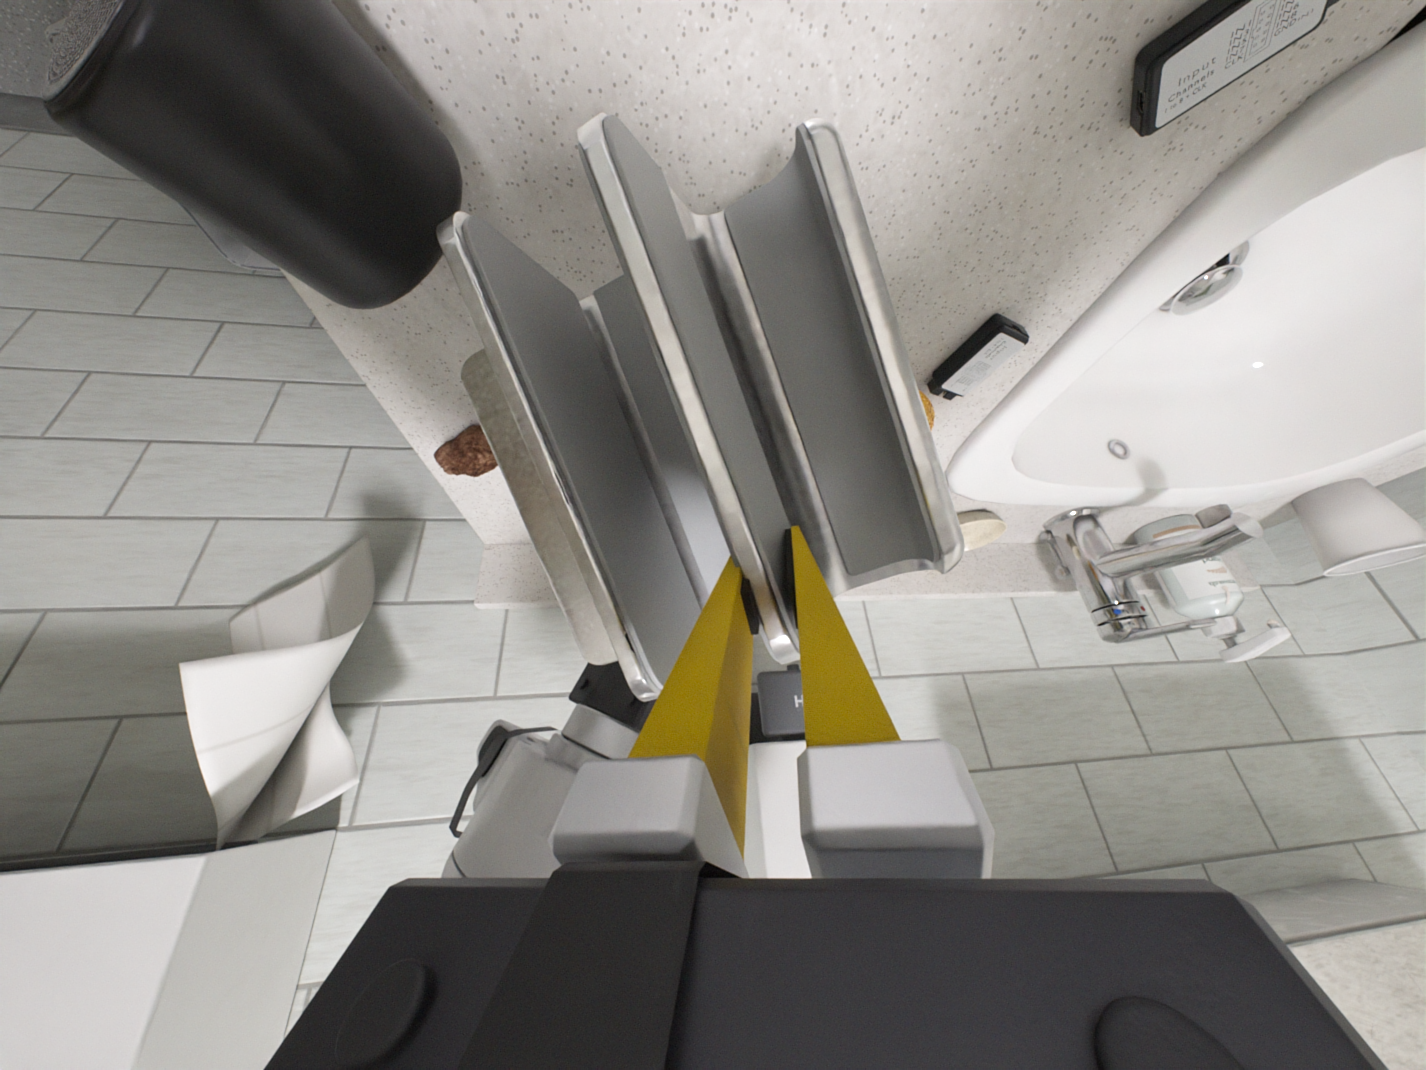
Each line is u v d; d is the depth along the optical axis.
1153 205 0.212
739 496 0.105
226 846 0.299
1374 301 0.395
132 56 0.096
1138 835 0.439
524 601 0.442
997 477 0.398
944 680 0.483
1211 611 0.485
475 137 0.172
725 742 0.068
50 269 0.562
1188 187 0.206
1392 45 0.166
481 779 0.215
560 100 0.164
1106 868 0.422
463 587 0.456
